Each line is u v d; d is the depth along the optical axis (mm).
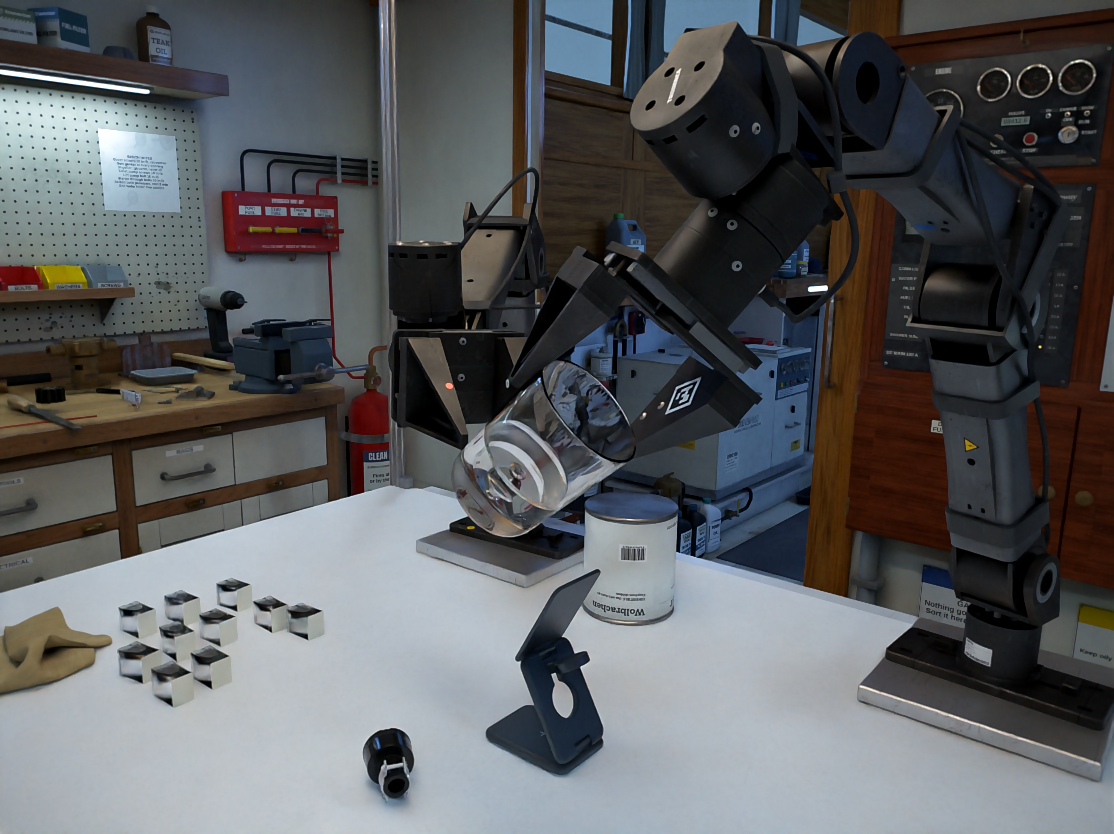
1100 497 1554
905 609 1941
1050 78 1517
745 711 793
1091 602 1700
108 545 1782
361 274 2885
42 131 2078
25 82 2057
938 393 722
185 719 764
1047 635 1760
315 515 1321
